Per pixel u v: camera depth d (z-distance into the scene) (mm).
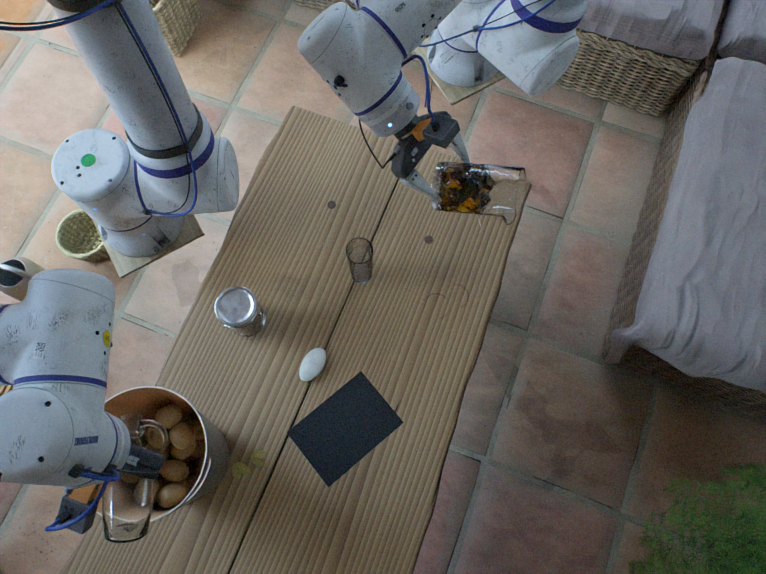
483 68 1553
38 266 1902
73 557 1264
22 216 2101
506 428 1859
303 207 1504
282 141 1562
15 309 735
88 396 715
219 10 2362
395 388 1364
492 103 2217
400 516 1281
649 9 1811
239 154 2165
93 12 820
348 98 946
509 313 1972
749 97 1708
